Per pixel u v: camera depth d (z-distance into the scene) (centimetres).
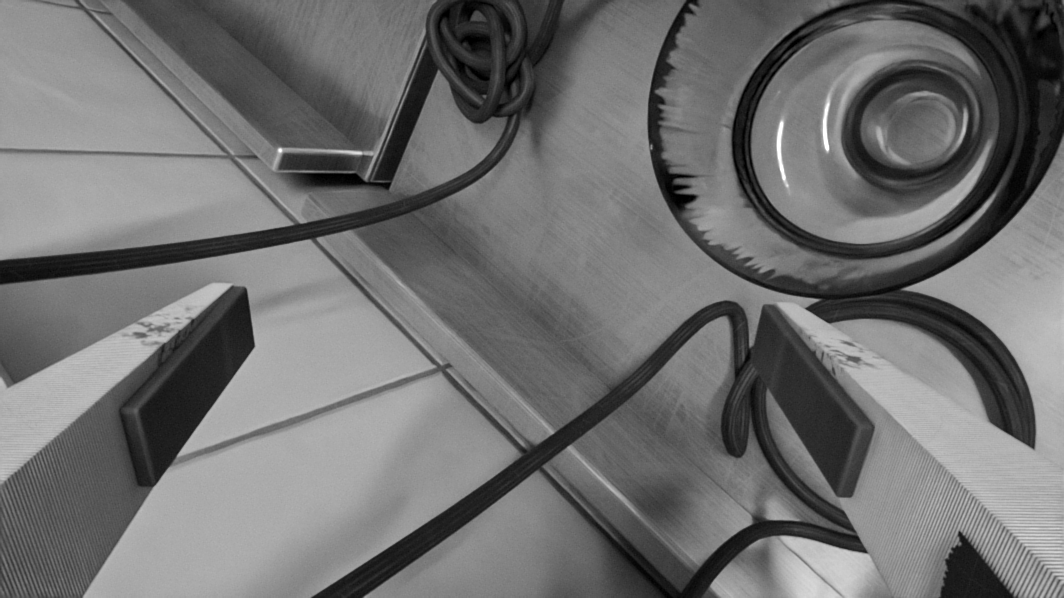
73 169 32.2
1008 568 5.4
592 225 33.0
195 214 33.9
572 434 23.0
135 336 7.9
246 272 32.1
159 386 7.4
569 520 28.8
